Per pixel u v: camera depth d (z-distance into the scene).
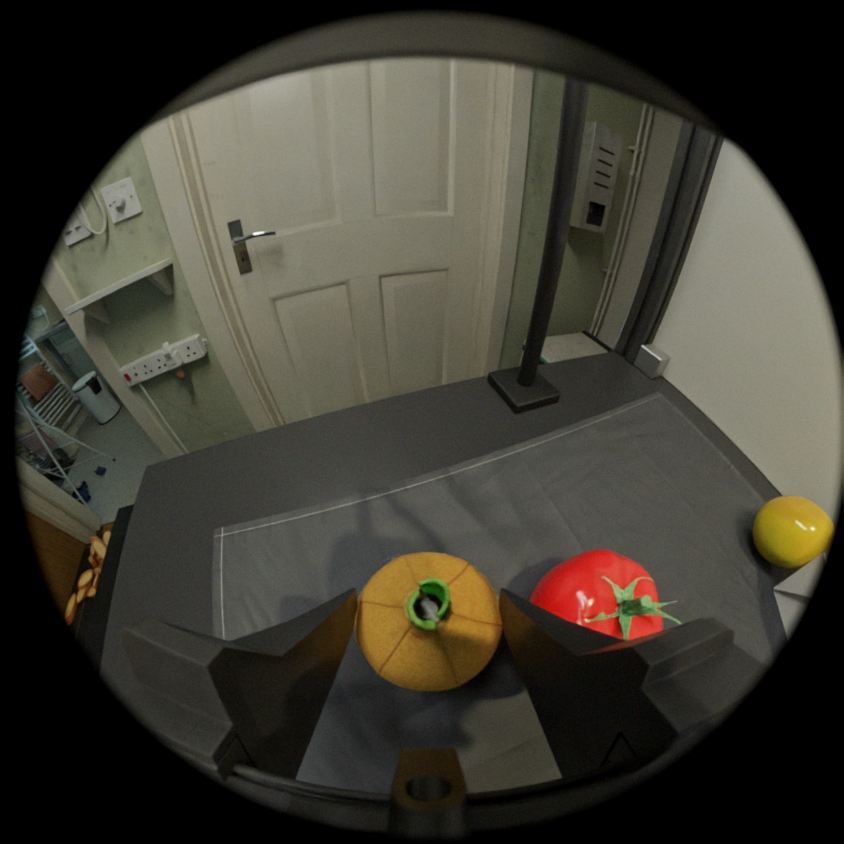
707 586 0.133
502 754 0.084
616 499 0.199
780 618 0.096
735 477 0.202
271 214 0.551
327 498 0.205
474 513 0.197
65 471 1.057
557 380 0.315
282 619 0.137
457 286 0.934
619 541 0.173
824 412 0.125
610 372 0.334
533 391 0.279
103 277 0.358
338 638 0.078
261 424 0.880
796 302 0.130
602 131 0.458
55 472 0.939
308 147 0.461
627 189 0.687
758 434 0.204
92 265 0.325
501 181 0.619
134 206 0.306
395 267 0.808
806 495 0.147
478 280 0.919
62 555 0.620
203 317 0.567
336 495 0.207
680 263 0.240
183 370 0.602
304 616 0.072
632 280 0.942
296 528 0.184
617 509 0.193
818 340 0.119
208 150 0.355
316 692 0.058
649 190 0.669
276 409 0.951
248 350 0.759
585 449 0.238
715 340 0.238
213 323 0.592
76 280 0.318
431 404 0.281
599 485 0.210
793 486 0.162
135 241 0.359
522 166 0.583
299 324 0.816
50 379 1.099
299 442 0.245
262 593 0.147
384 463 0.230
